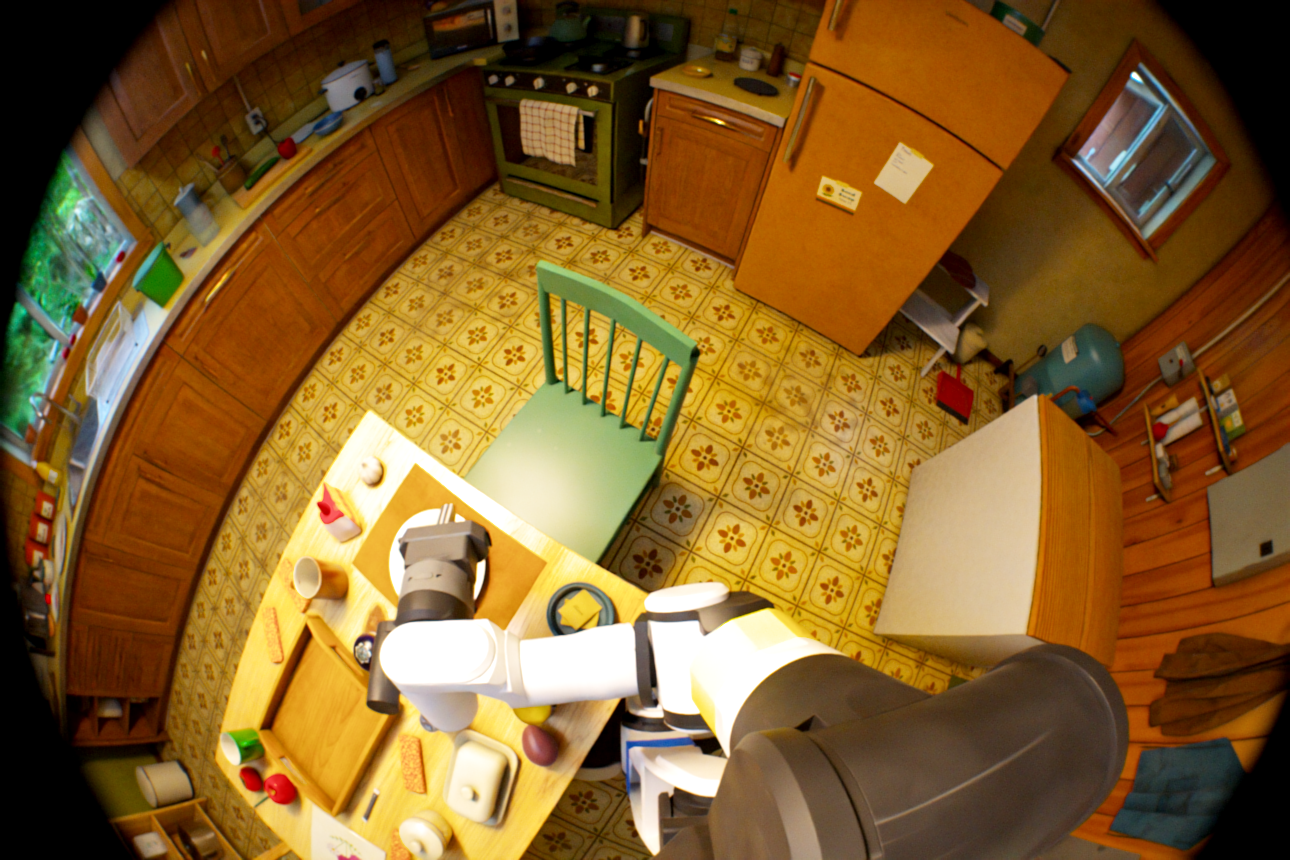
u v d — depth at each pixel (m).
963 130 0.738
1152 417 0.867
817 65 0.823
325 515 0.598
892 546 1.534
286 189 0.892
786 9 1.015
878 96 0.808
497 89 1.329
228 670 0.966
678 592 0.356
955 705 0.095
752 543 1.491
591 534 1.002
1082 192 0.897
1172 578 0.618
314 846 0.359
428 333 1.676
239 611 1.091
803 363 1.801
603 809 1.081
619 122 1.389
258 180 0.817
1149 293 0.914
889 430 1.729
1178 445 0.748
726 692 0.200
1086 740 0.059
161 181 0.464
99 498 0.423
